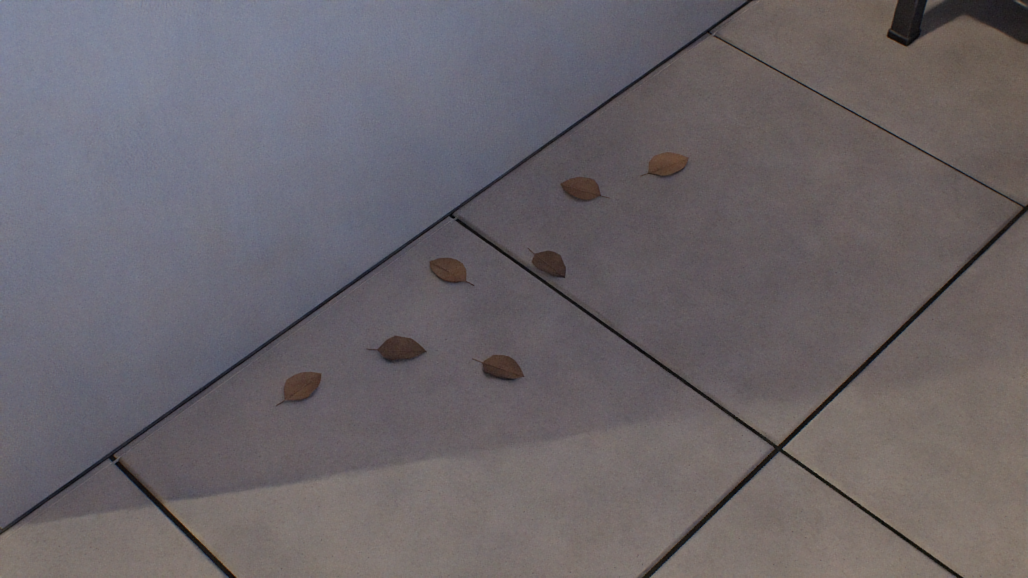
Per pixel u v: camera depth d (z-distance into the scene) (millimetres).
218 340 1521
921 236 1690
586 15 1716
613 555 1398
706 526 1420
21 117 1167
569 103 1796
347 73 1444
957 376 1546
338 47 1412
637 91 1874
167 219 1362
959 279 1643
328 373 1556
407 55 1501
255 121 1380
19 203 1215
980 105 1849
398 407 1524
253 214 1453
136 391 1465
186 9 1238
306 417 1516
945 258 1665
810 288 1635
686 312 1611
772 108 1849
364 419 1513
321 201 1525
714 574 1383
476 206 1730
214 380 1558
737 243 1684
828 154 1788
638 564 1391
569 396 1532
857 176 1761
